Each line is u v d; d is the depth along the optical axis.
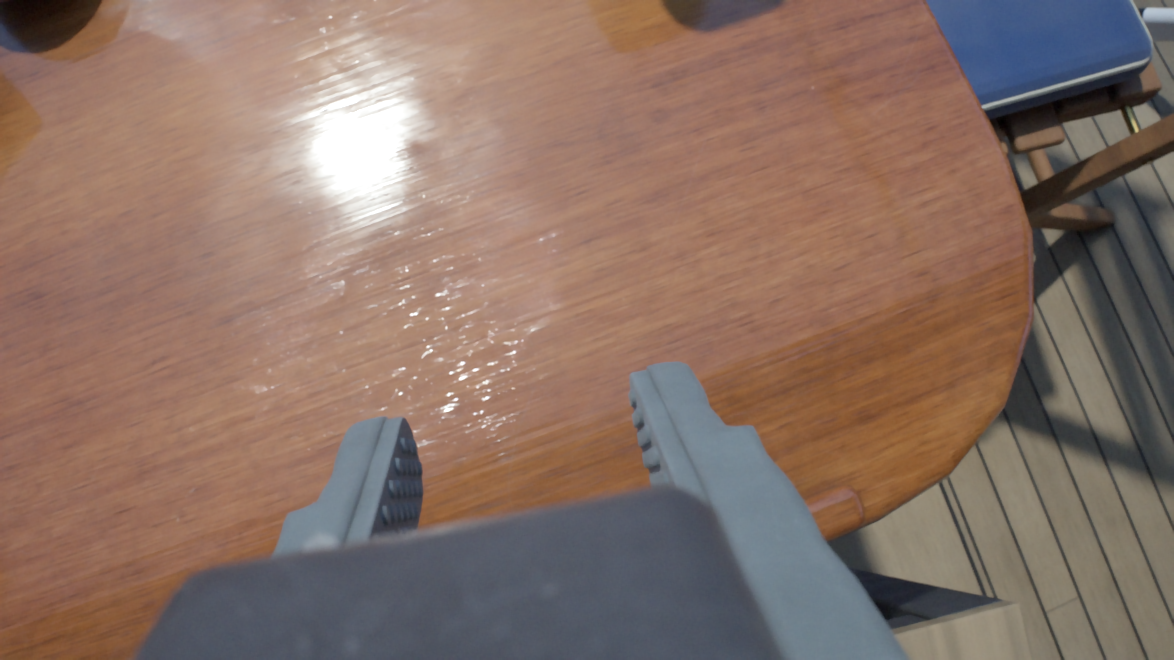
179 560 0.340
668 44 0.387
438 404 0.353
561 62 0.386
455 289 0.364
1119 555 1.031
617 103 0.381
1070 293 1.110
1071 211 1.016
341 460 0.145
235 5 0.397
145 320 0.363
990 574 1.032
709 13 0.390
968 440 0.346
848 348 0.355
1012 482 1.056
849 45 0.386
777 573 0.092
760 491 0.109
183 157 0.380
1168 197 1.138
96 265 0.369
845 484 0.342
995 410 0.349
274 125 0.382
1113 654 1.004
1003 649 0.391
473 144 0.378
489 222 0.370
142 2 0.399
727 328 0.358
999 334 0.354
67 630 0.334
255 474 0.348
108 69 0.391
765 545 0.097
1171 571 1.025
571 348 0.357
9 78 0.392
